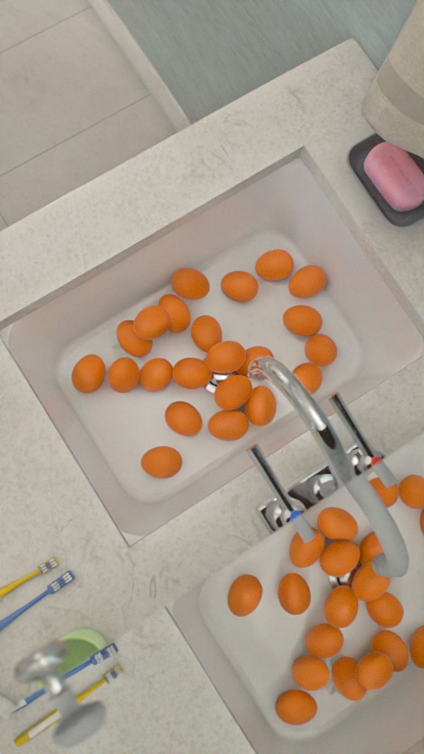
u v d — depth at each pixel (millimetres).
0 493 787
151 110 1796
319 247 981
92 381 938
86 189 850
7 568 775
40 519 785
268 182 927
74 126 1775
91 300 919
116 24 1731
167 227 858
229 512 801
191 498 884
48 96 1783
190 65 1485
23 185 1741
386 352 953
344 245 930
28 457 795
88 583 778
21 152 1754
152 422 976
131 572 783
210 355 943
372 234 866
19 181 1742
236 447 978
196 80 1503
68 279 831
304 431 878
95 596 776
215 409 985
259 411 948
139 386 982
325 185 887
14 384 807
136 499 952
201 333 957
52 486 792
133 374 938
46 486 791
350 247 922
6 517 783
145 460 934
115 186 853
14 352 859
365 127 888
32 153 1756
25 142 1759
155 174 859
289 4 1003
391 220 863
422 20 633
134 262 902
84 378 935
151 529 841
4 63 1789
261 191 937
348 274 955
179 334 998
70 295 880
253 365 723
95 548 784
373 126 776
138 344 952
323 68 898
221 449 976
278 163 884
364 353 1006
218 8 1213
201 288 974
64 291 852
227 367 938
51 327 919
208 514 799
